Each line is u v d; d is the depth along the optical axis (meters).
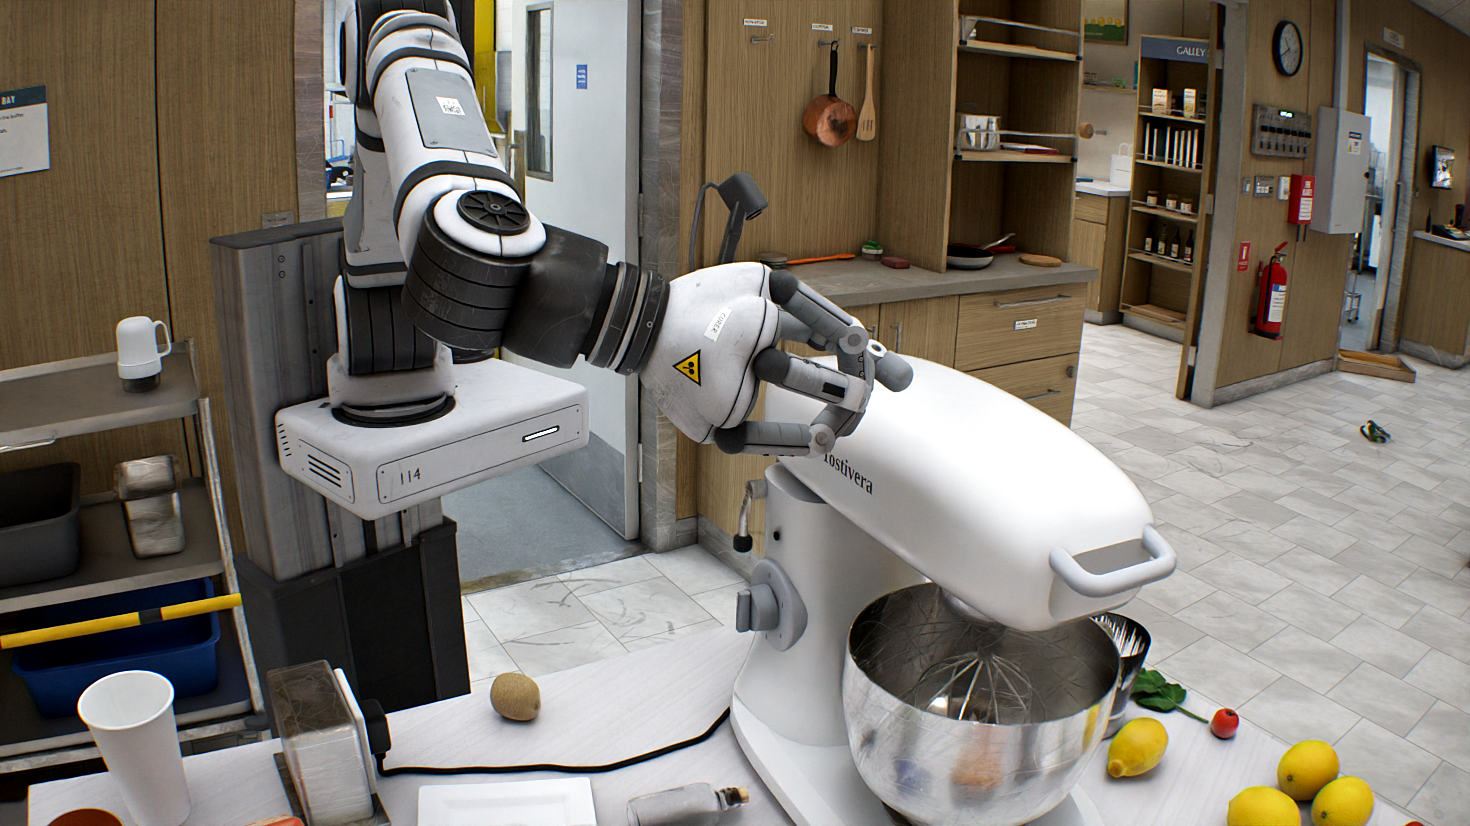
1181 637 2.804
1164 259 6.285
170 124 2.211
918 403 0.742
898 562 0.897
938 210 3.115
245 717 2.066
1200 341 4.873
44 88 2.003
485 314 0.530
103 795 0.781
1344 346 6.366
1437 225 5.946
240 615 1.998
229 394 1.165
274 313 1.113
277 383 1.137
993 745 0.653
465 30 1.199
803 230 3.249
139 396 1.943
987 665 0.741
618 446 3.345
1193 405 4.950
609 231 3.165
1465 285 5.718
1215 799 0.820
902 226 3.274
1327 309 5.441
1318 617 2.861
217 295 1.131
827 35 3.076
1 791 1.920
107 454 2.355
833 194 3.267
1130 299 6.550
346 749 0.773
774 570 0.902
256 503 1.183
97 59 2.059
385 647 1.337
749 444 0.570
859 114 3.227
